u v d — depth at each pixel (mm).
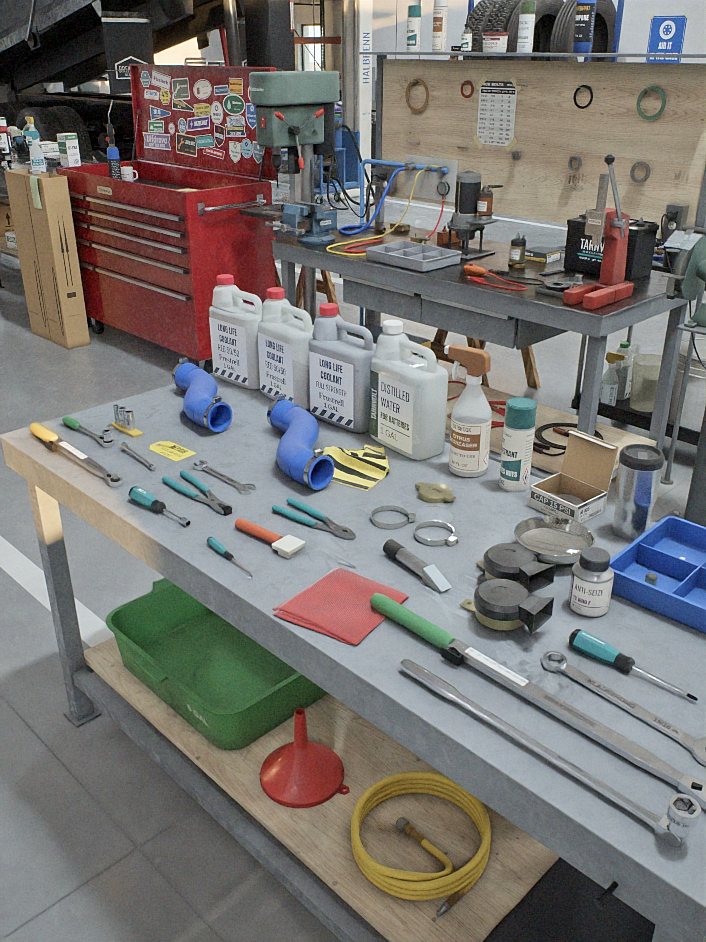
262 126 4387
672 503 3717
